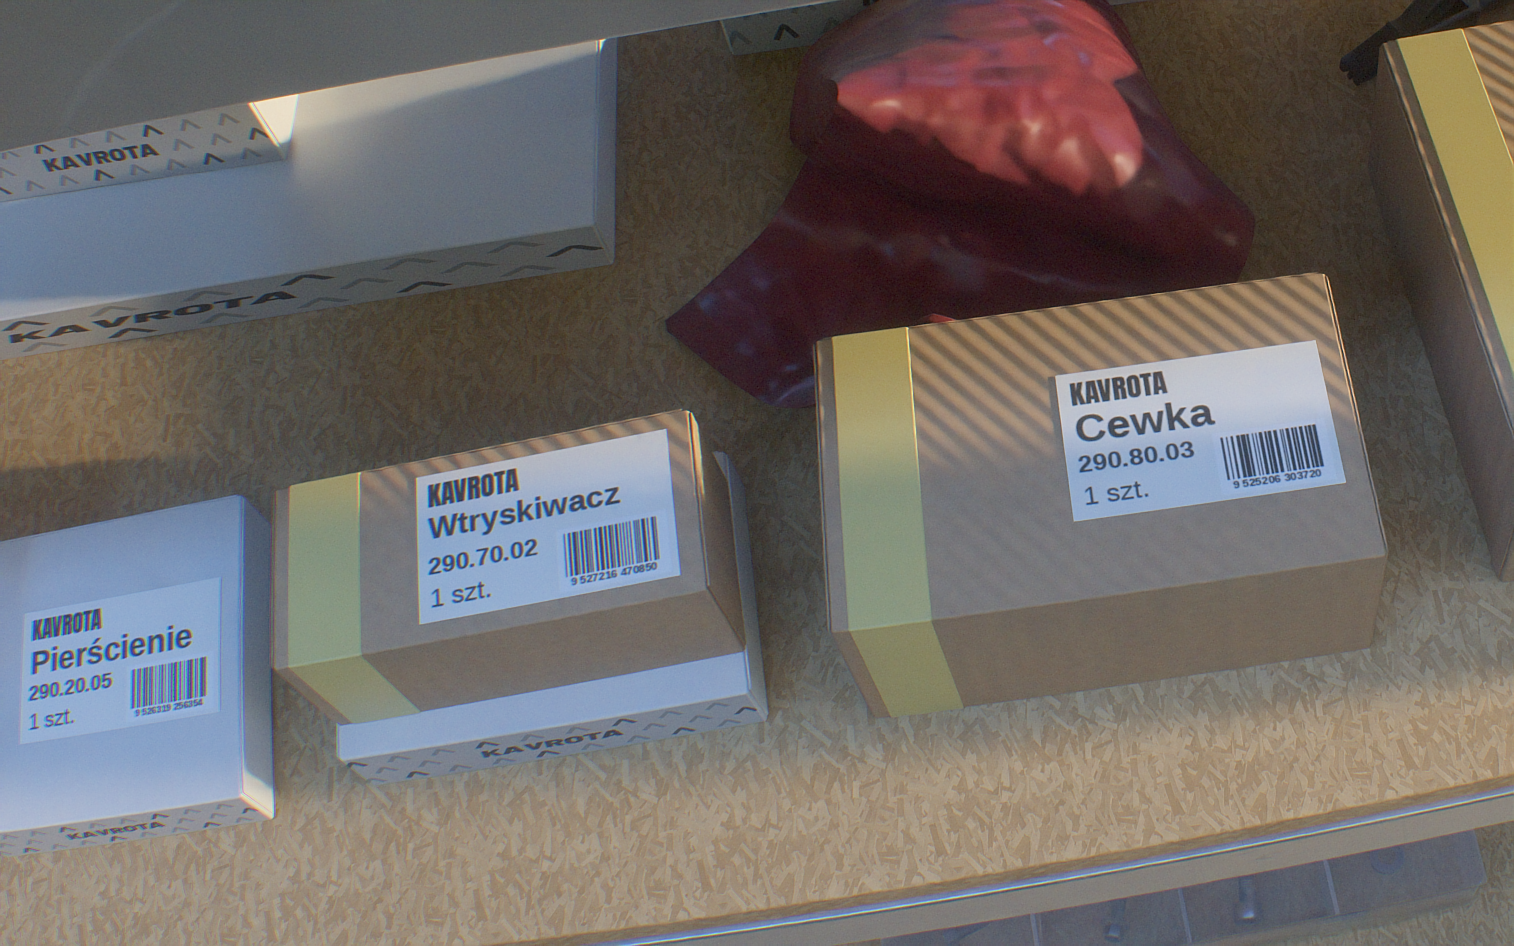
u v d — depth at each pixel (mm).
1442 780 458
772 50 593
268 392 521
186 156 531
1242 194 560
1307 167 566
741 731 465
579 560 425
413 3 168
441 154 543
